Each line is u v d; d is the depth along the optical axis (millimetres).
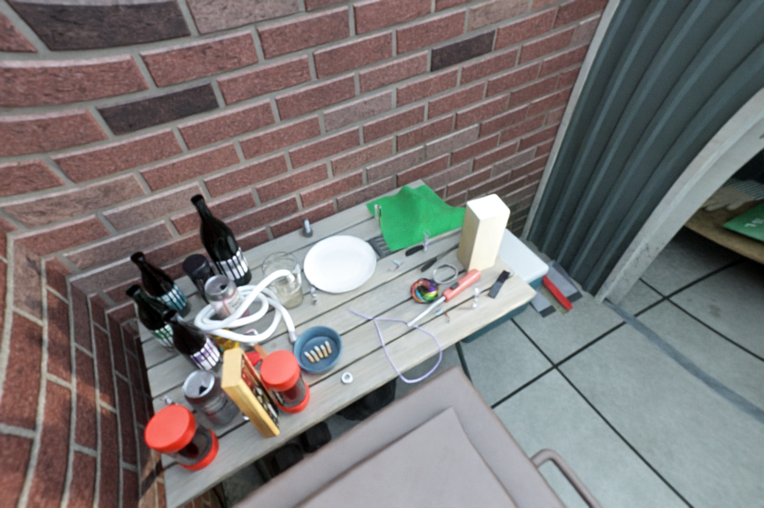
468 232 1020
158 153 909
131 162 894
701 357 1685
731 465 1467
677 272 1948
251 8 815
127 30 751
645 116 1352
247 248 1226
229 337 915
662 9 1230
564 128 1616
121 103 816
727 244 1778
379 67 1049
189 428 720
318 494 510
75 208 906
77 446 778
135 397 1062
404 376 1659
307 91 989
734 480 1444
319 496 508
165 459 833
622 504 1379
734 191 1922
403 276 1101
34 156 821
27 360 754
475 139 1440
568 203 1775
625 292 1753
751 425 1544
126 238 1007
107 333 1070
